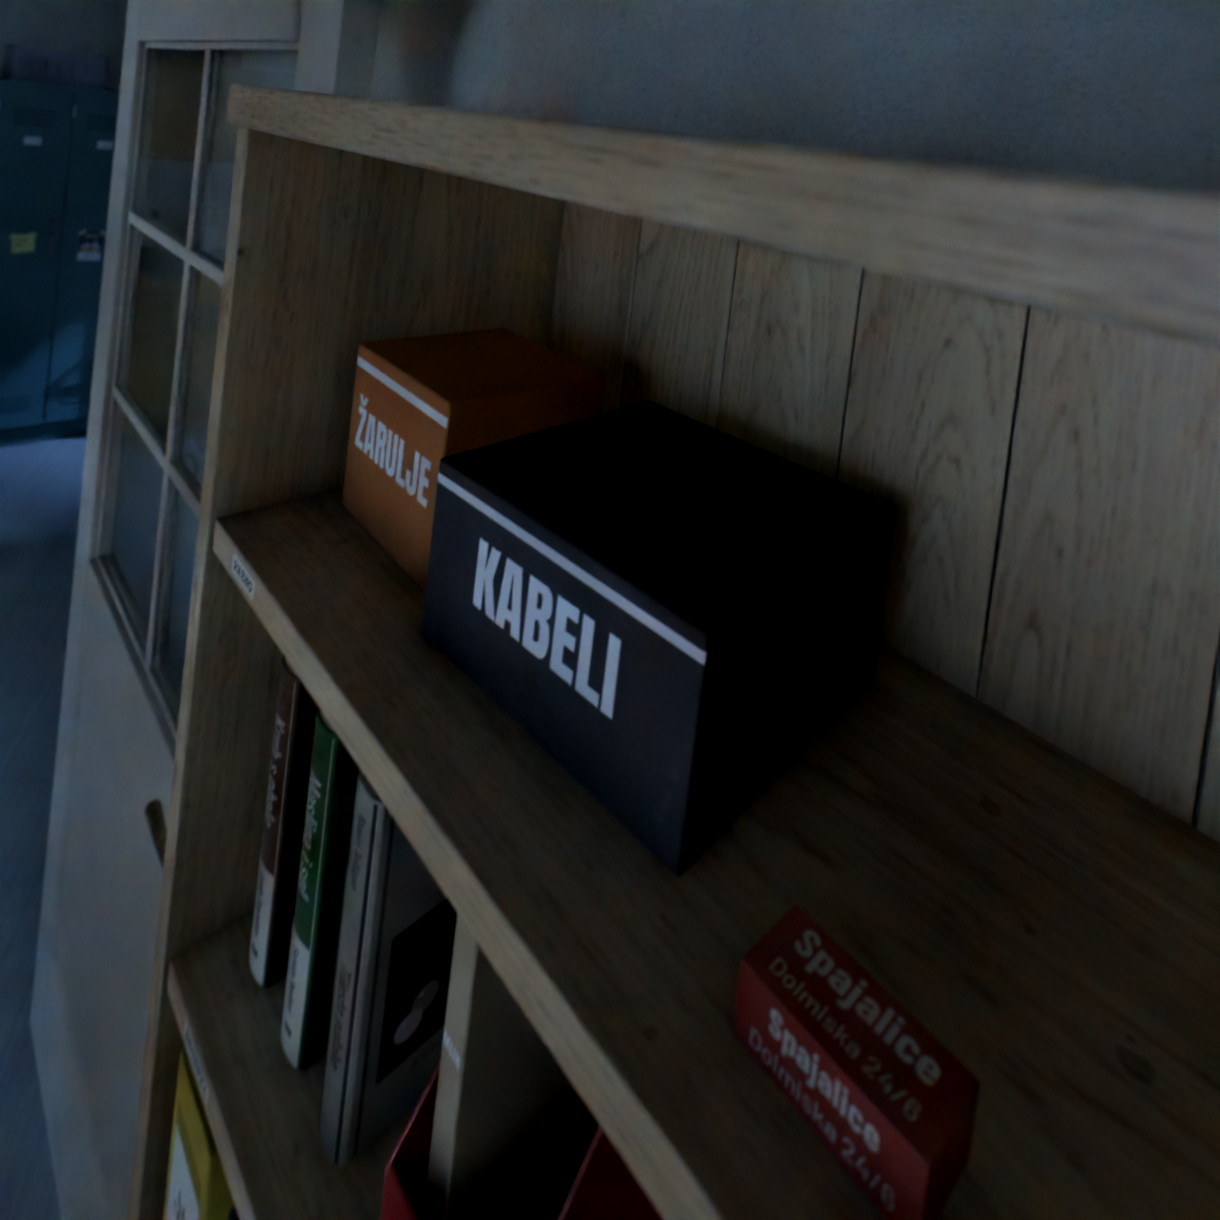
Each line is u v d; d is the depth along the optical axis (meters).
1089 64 0.458
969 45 0.509
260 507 0.596
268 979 0.571
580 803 0.367
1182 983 0.314
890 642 0.511
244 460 0.584
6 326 3.740
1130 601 0.418
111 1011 1.159
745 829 0.362
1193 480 0.402
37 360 3.839
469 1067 0.403
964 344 0.489
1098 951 0.323
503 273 0.733
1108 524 0.428
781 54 0.614
